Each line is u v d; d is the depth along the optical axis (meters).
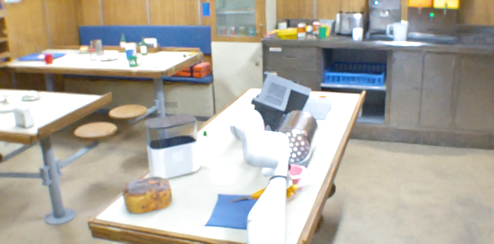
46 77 4.691
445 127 4.074
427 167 3.783
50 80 4.713
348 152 4.124
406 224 2.998
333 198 3.362
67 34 5.369
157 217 1.694
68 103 3.081
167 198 1.744
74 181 3.717
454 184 3.484
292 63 4.309
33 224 3.099
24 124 2.627
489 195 3.298
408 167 3.797
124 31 5.333
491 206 3.151
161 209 1.748
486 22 4.240
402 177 3.632
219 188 1.897
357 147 4.222
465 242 2.770
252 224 1.133
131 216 1.703
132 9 5.271
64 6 5.270
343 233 2.934
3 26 4.191
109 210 1.746
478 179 3.543
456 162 3.850
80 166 3.989
